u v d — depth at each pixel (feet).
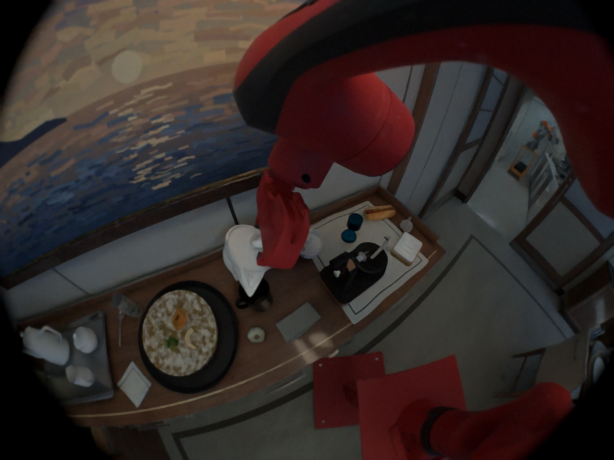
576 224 2.974
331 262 1.305
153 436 1.179
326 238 2.382
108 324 1.100
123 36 0.477
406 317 4.077
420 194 4.956
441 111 2.868
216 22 0.746
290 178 0.784
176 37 0.677
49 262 0.614
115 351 0.933
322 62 0.226
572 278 3.024
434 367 1.225
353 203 2.893
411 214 2.614
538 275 4.523
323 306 1.749
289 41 0.226
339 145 0.481
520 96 3.878
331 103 0.380
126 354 0.968
